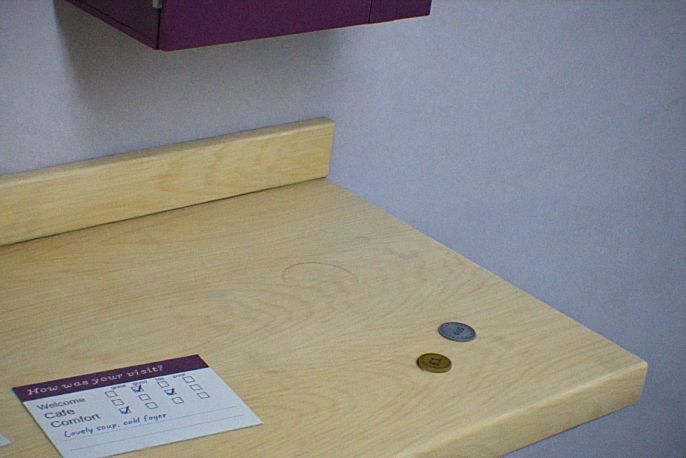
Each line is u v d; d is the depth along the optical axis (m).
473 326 1.098
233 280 1.118
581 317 1.672
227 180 1.235
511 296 1.148
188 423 0.938
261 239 1.184
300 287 1.120
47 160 1.135
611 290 1.689
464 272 1.175
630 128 1.589
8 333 1.011
